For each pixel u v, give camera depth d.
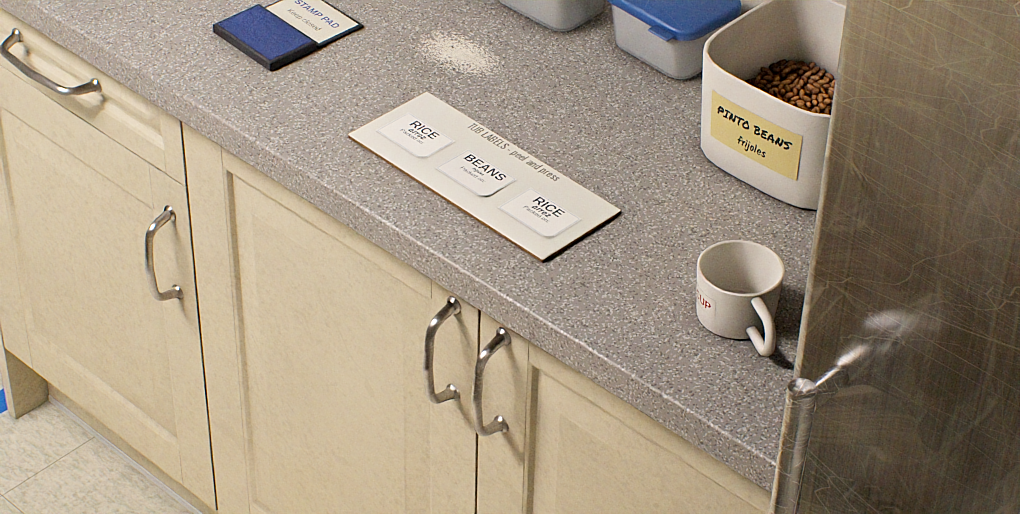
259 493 2.821
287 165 2.307
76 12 2.524
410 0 2.560
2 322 3.132
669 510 2.180
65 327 2.989
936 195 1.418
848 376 1.560
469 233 2.214
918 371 1.507
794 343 2.091
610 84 2.432
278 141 2.331
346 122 2.362
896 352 1.514
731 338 2.091
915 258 1.458
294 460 2.695
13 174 2.895
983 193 1.388
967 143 1.378
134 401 2.956
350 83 2.421
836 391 1.553
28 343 3.101
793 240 2.217
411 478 2.517
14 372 3.216
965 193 1.399
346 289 2.419
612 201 2.262
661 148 2.338
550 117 2.378
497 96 2.408
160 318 2.786
